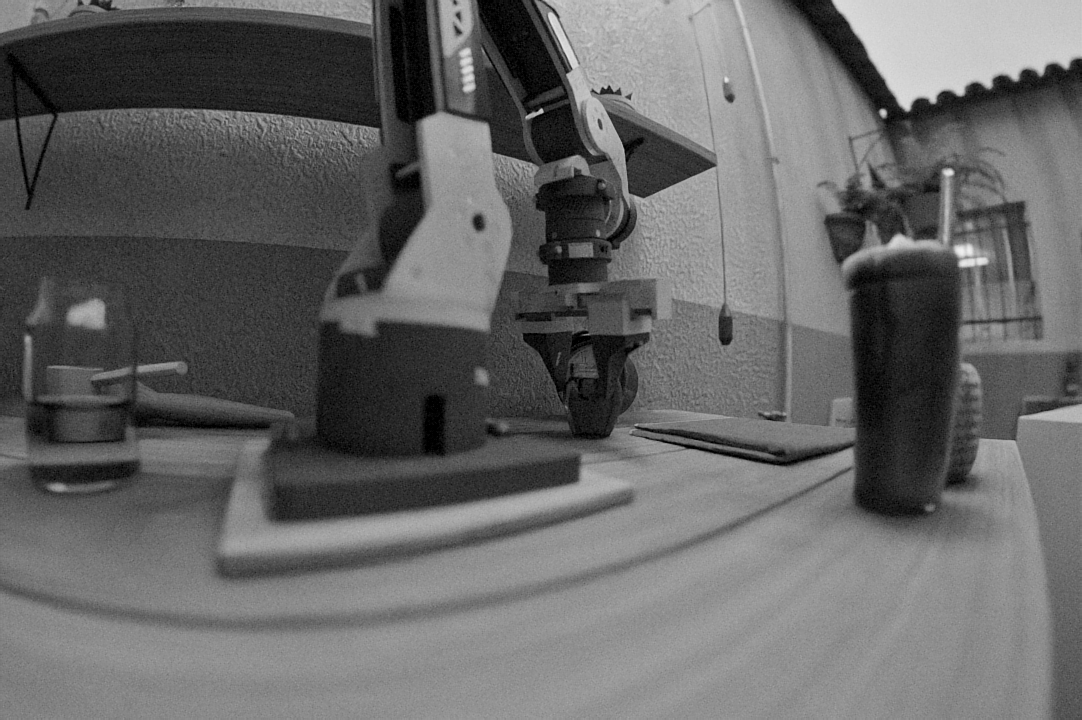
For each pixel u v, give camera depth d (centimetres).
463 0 19.4
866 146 157.0
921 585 7.8
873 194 99.9
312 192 43.8
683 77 78.8
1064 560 21.1
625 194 38.5
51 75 16.9
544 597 10.4
